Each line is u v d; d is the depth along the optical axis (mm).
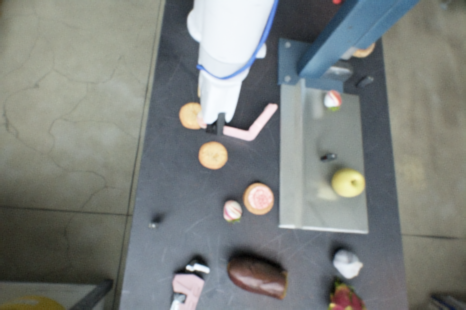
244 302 567
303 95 658
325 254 622
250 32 278
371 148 714
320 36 600
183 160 617
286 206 621
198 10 628
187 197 599
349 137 696
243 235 600
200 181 612
